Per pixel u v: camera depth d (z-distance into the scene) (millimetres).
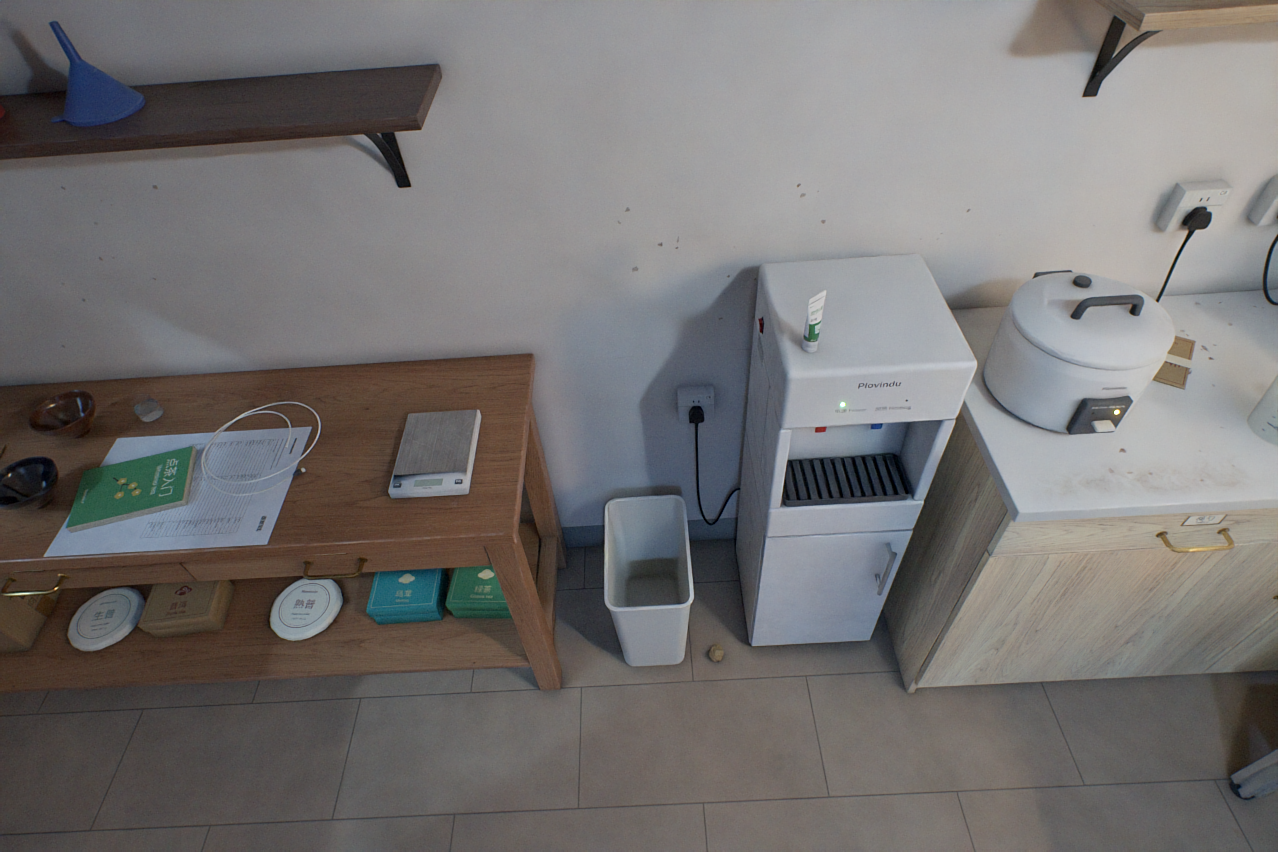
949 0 1119
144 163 1280
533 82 1194
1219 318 1499
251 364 1636
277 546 1307
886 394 1225
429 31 1133
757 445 1569
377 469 1418
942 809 1668
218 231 1383
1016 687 1849
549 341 1609
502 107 1223
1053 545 1316
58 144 1050
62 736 1910
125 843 1722
